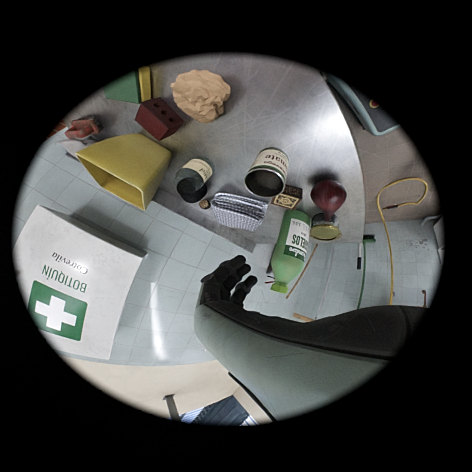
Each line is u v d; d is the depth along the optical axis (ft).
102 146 0.381
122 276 0.828
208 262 1.938
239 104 0.320
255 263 2.585
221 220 1.423
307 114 0.269
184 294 1.662
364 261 2.640
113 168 0.458
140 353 1.047
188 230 1.766
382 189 1.710
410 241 1.549
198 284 1.811
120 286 0.803
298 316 3.604
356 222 0.757
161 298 1.452
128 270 0.869
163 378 1.278
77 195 0.813
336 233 0.818
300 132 0.374
